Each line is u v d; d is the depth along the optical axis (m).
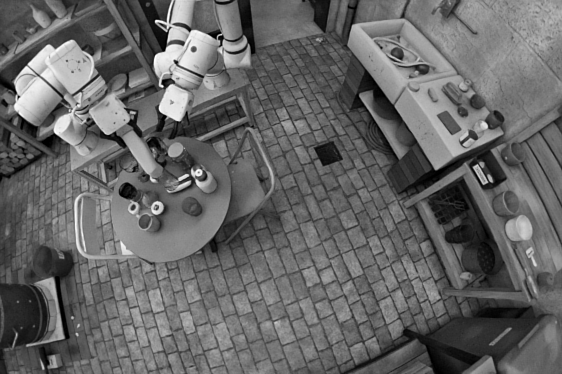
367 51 1.457
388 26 1.513
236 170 1.483
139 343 1.539
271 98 2.227
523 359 0.676
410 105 1.291
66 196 1.962
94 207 1.238
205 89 1.613
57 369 1.421
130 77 1.985
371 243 1.751
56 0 1.053
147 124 1.533
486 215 1.062
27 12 1.118
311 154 2.016
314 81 2.296
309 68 2.358
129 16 1.575
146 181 1.189
